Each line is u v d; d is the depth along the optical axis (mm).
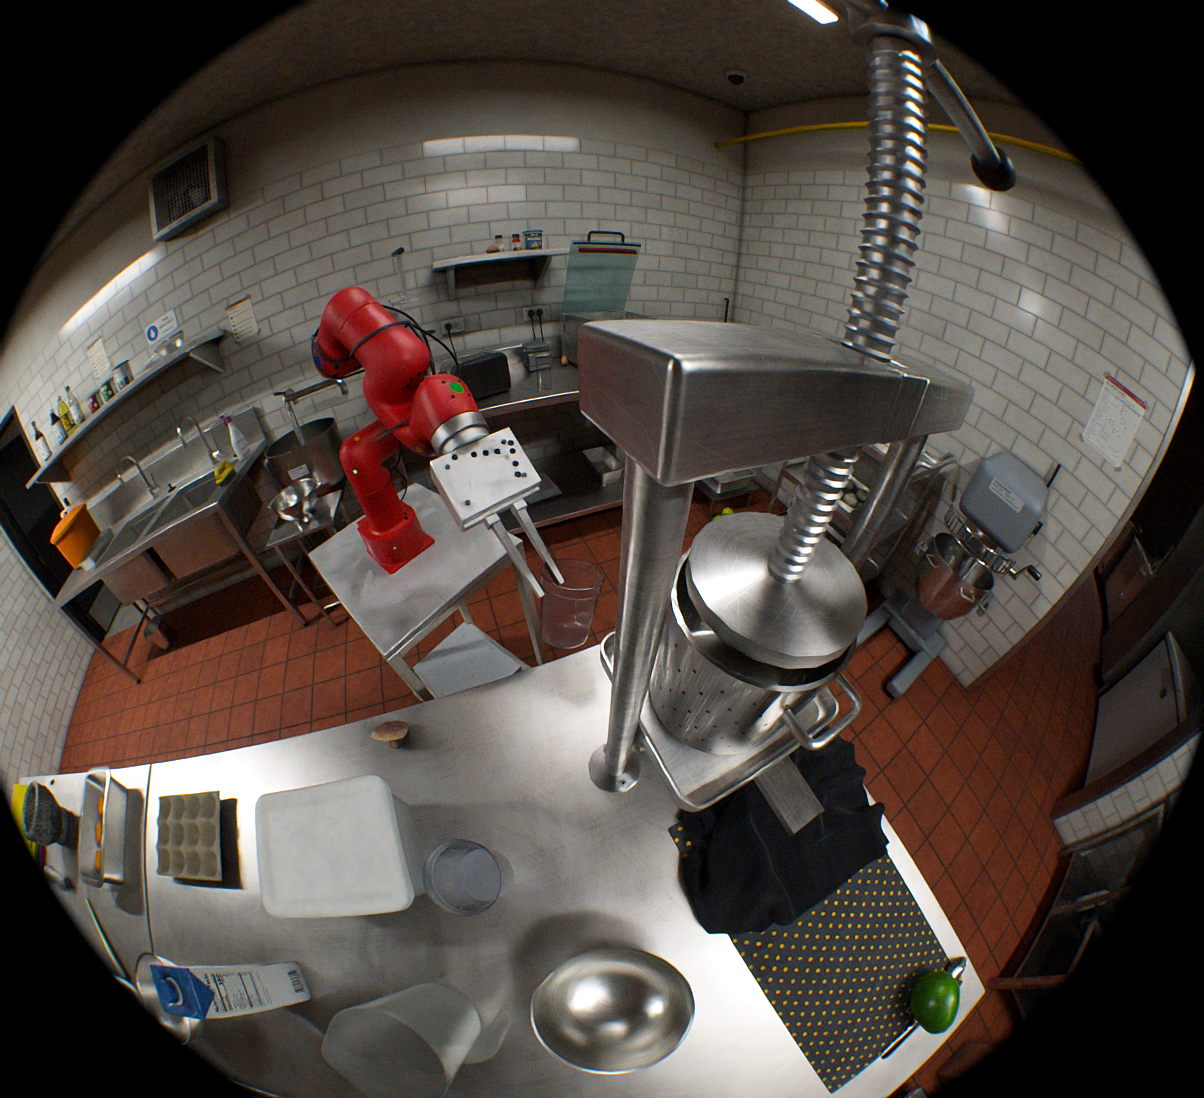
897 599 1540
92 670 1039
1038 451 691
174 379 921
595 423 116
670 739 318
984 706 1119
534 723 471
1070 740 753
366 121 614
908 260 78
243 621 1598
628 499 128
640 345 78
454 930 264
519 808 386
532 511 1906
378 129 675
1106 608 1305
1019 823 627
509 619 1676
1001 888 460
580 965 233
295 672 1401
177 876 170
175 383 936
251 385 1225
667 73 715
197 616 1592
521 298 1607
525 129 930
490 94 723
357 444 545
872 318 103
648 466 91
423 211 1090
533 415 2122
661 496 118
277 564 1931
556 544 2045
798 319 1643
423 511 846
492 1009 192
